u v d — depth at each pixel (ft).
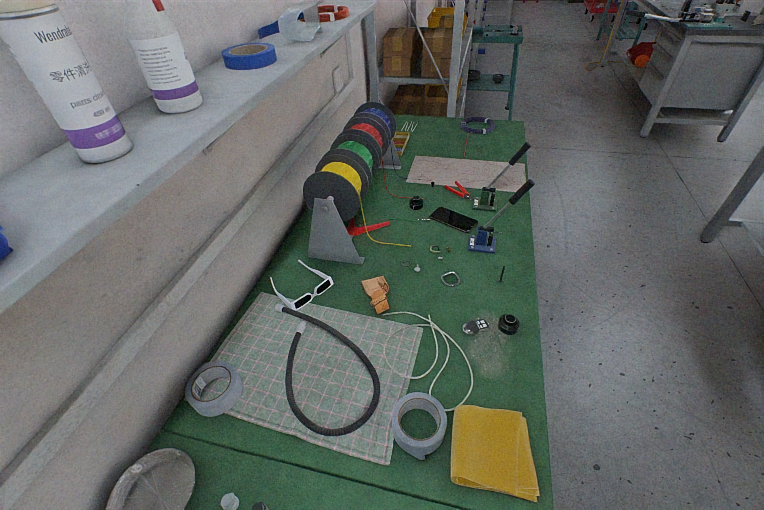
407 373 2.840
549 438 4.934
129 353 2.291
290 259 3.845
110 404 2.275
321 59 4.558
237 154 3.179
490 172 4.895
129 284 2.296
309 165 4.615
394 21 7.759
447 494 2.252
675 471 4.589
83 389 2.040
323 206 3.328
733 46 9.130
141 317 2.394
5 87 1.574
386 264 3.729
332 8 3.868
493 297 3.357
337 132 5.399
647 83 10.899
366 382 2.801
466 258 3.741
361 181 3.630
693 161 9.802
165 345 2.654
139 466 2.351
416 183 4.794
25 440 1.830
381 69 6.694
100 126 1.576
